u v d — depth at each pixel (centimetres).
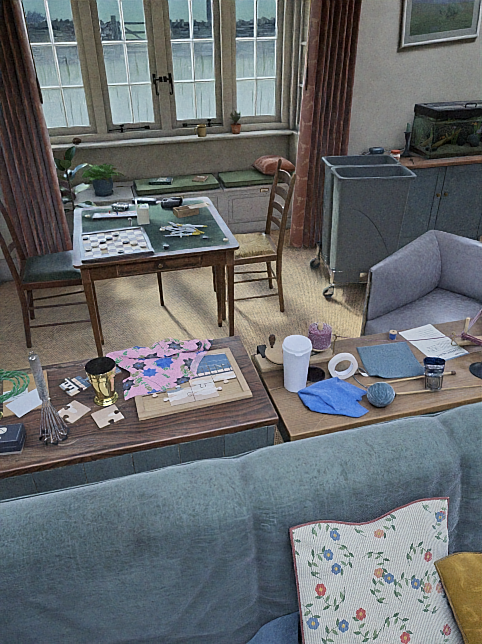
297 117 473.7
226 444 143.4
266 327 338.4
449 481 132.9
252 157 488.8
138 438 136.9
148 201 329.4
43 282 300.9
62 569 112.3
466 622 120.0
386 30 379.7
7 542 110.9
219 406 147.5
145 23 416.5
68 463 131.7
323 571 120.5
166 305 363.8
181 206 314.2
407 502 130.5
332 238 360.3
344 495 125.7
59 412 144.9
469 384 167.7
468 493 137.1
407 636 118.1
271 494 123.2
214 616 126.6
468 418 140.1
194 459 143.1
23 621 114.3
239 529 121.0
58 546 111.9
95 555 113.3
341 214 339.0
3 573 109.5
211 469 125.7
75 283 305.1
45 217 376.9
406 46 387.3
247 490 124.2
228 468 126.8
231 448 144.8
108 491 120.3
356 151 422.2
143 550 115.8
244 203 461.4
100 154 451.6
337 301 366.9
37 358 123.8
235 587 125.3
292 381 162.5
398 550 123.3
